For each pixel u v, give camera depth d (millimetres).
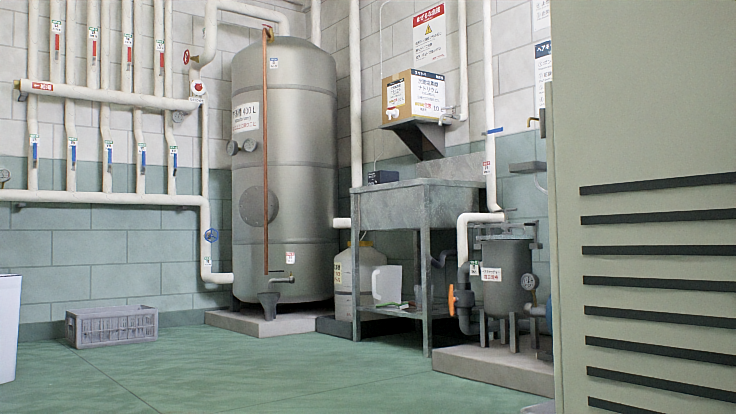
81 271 3357
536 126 2666
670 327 701
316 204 3457
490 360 2069
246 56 3488
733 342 646
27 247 3206
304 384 2100
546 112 852
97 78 3467
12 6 3230
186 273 3714
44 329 3226
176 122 3548
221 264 3854
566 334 815
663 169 712
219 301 3832
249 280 3405
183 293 3700
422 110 3019
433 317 2573
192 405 1852
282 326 3222
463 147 3029
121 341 3019
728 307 651
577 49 810
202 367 2424
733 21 653
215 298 3817
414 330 3296
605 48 776
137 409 1819
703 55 678
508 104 2798
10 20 3220
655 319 714
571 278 810
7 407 1872
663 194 711
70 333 3045
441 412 1728
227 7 3522
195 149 3795
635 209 739
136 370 2390
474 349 2283
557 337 830
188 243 3732
